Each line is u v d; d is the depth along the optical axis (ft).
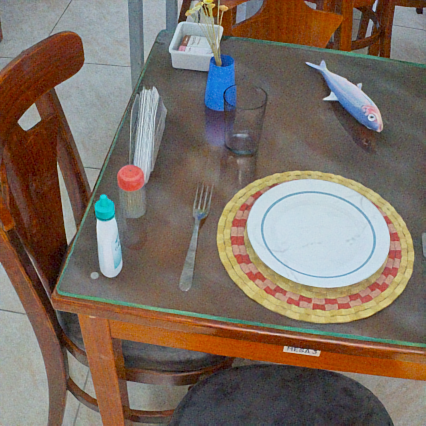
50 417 4.681
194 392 3.590
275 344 2.772
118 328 3.056
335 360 2.957
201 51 3.960
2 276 6.086
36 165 3.835
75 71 3.865
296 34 4.909
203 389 3.592
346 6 4.781
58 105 3.927
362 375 5.456
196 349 3.073
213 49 3.528
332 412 3.478
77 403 5.218
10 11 9.513
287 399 3.534
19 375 5.370
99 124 7.645
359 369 2.983
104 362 3.293
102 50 8.737
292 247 2.959
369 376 5.449
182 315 2.777
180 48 3.992
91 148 7.352
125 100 7.970
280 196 3.140
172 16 7.442
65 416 5.130
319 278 2.809
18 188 3.603
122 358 3.478
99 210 2.617
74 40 3.754
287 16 4.798
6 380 5.329
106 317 2.836
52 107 3.880
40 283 3.617
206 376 3.877
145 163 3.230
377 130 3.475
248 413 3.469
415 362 2.719
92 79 8.265
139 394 5.300
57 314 3.983
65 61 3.779
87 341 3.170
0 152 3.334
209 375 3.879
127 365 3.808
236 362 3.953
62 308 2.848
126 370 3.821
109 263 2.790
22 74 3.531
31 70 3.590
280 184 3.171
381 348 2.686
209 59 3.862
